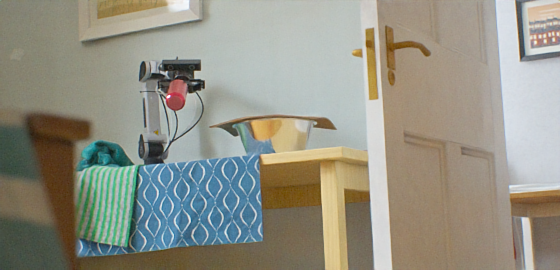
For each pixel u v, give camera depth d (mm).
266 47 3643
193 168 2807
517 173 5621
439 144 2727
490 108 3088
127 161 3371
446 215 2718
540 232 5529
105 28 3961
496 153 3091
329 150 2618
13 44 4230
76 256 941
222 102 3709
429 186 2655
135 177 2892
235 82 3691
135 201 2890
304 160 2651
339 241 2625
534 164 5581
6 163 831
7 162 832
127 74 3930
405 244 2447
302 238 3499
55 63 4110
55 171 928
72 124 937
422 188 2614
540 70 5616
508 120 5675
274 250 3547
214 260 3660
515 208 5269
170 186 2836
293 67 3582
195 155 3743
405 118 2528
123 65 3943
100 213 2932
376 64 2438
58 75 4096
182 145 3775
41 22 4168
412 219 2539
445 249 2700
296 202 3408
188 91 3205
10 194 812
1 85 4239
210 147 3715
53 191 923
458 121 2843
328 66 3516
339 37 3507
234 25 3717
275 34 3630
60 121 923
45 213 838
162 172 2856
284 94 3589
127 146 3896
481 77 3048
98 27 3979
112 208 2916
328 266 2631
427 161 2662
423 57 2672
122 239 2883
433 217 2656
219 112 3711
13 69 4216
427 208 2628
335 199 2641
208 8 3779
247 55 3678
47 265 797
